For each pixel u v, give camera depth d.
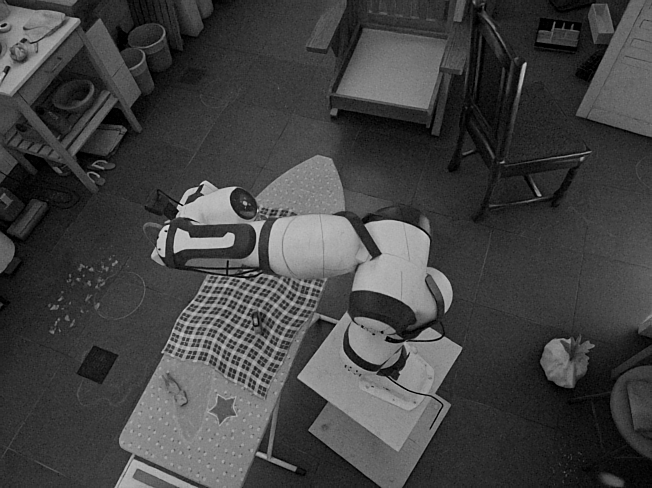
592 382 2.142
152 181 2.905
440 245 2.540
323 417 2.144
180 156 2.987
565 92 3.004
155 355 2.361
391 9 2.876
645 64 2.461
